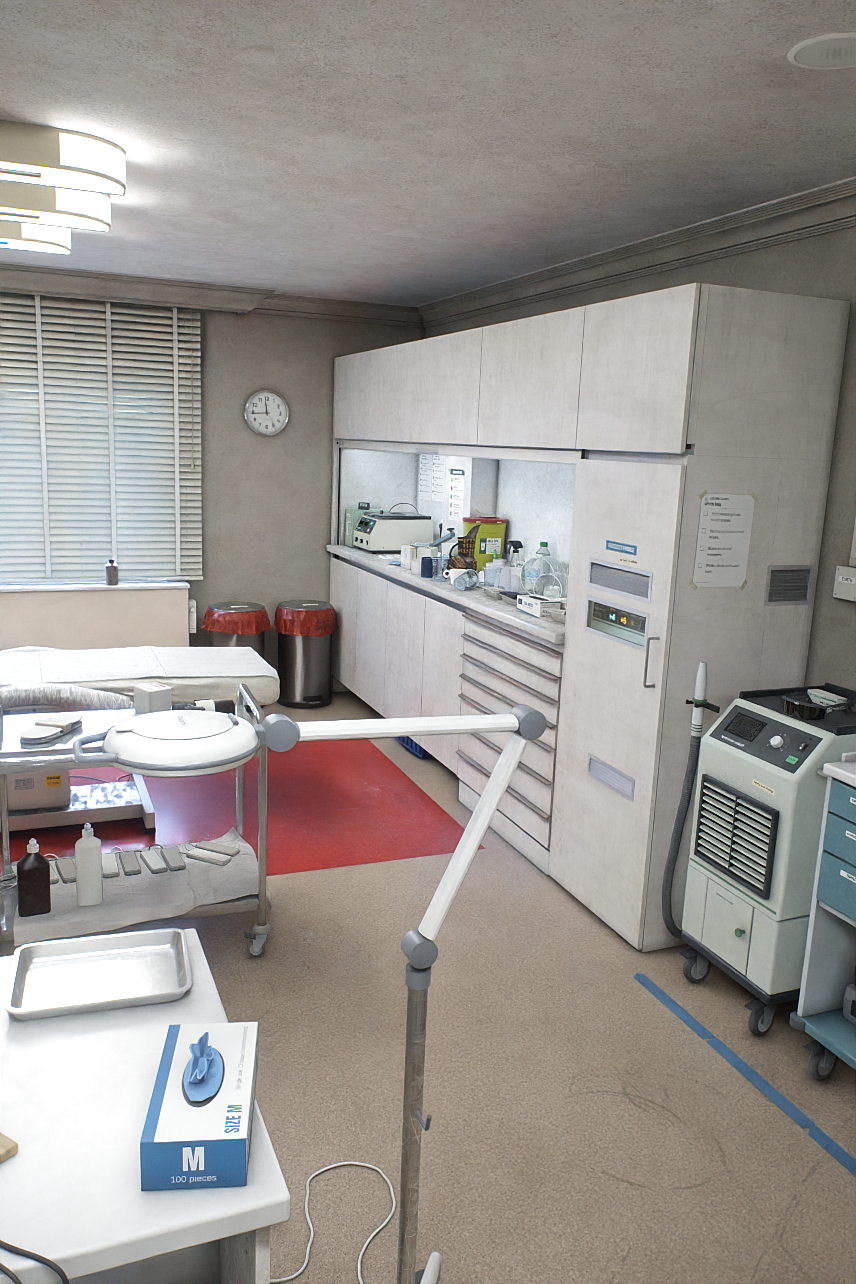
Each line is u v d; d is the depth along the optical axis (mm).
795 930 2813
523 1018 2953
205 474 6067
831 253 3211
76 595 5730
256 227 4079
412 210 3664
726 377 3020
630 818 3364
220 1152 1174
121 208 3829
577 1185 2294
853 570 3128
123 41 2177
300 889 3733
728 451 3079
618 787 3436
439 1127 2469
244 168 3179
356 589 6004
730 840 2952
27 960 1657
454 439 4565
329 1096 2568
